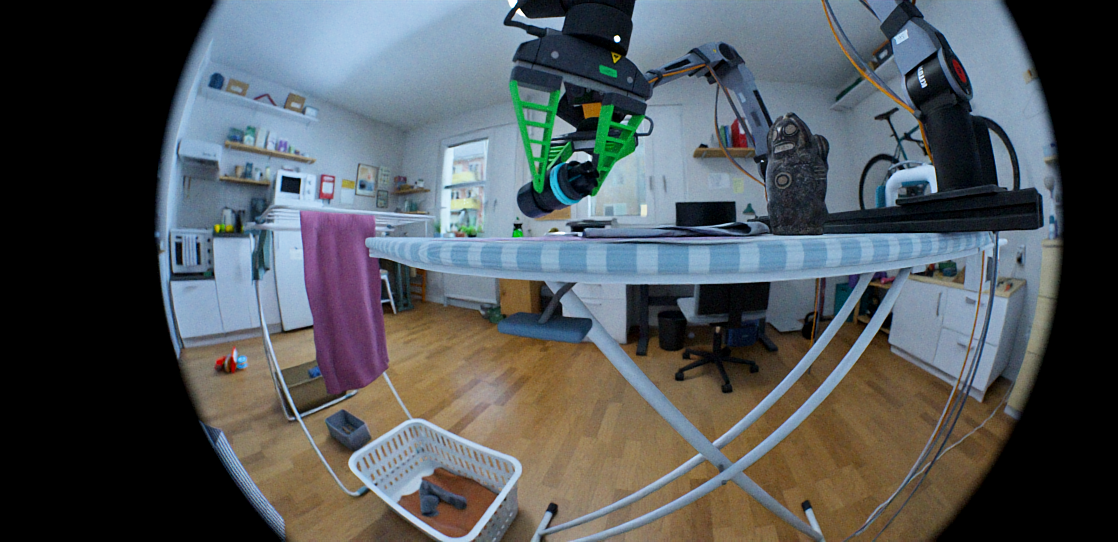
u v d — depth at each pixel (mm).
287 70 998
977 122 72
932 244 120
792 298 2196
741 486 289
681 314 2011
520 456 783
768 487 525
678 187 2470
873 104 1585
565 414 1109
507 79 2380
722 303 1244
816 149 235
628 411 1139
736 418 978
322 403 637
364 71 1626
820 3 1077
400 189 3027
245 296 703
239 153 760
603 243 195
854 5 941
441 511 401
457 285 2804
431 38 1535
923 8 532
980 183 77
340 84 1644
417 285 2960
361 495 307
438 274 2985
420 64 1828
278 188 1161
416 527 293
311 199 1558
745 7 1352
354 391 847
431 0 1147
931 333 707
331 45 1096
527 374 1495
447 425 882
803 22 1329
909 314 941
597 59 195
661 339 1896
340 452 438
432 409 971
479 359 1628
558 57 179
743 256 158
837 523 241
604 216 2603
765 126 512
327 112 1852
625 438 933
